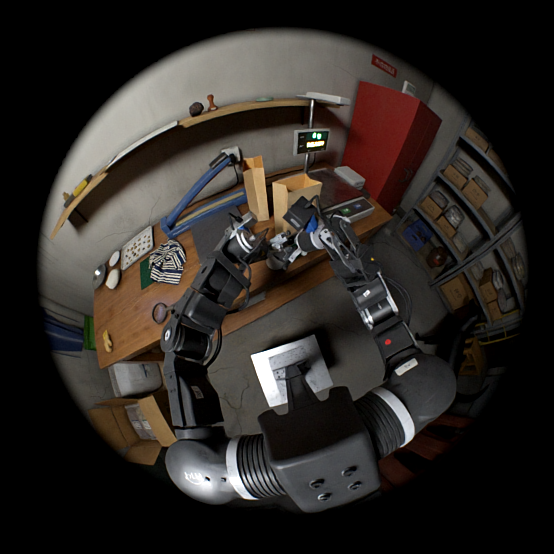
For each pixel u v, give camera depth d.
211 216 0.670
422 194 1.075
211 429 0.125
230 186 0.811
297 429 0.119
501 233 0.411
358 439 0.074
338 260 0.314
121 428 0.354
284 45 0.190
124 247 0.631
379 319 0.307
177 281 0.557
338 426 0.102
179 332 0.211
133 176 0.437
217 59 0.189
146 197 0.567
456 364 0.568
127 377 0.593
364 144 0.760
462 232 1.058
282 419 0.153
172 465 0.059
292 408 0.224
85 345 0.487
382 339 0.231
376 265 0.299
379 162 0.756
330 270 1.270
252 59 0.239
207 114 0.320
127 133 0.263
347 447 0.071
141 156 0.394
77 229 0.343
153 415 0.473
